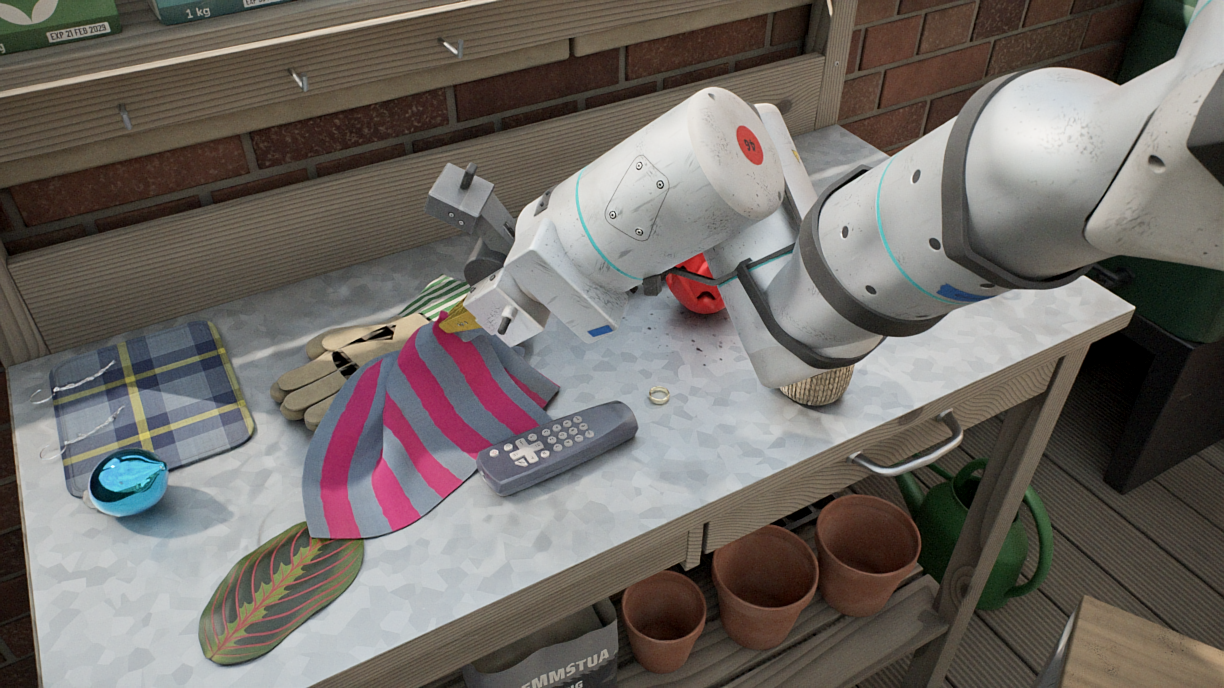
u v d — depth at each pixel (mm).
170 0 759
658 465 850
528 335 764
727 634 1432
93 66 737
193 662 699
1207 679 903
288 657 702
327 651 706
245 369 952
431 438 869
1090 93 443
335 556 763
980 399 1046
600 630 1154
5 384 1028
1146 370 2249
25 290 923
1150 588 1788
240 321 1012
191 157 987
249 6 794
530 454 830
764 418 896
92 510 811
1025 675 1649
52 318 953
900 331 607
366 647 708
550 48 1102
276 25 788
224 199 1031
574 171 1177
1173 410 1835
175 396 916
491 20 1012
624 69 1203
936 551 1748
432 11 977
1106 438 2092
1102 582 1799
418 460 843
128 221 992
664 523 799
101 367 949
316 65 945
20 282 917
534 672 1142
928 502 1761
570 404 911
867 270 571
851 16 1260
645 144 638
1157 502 1950
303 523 795
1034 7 1525
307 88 895
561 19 1053
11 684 1272
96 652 706
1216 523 1908
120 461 774
